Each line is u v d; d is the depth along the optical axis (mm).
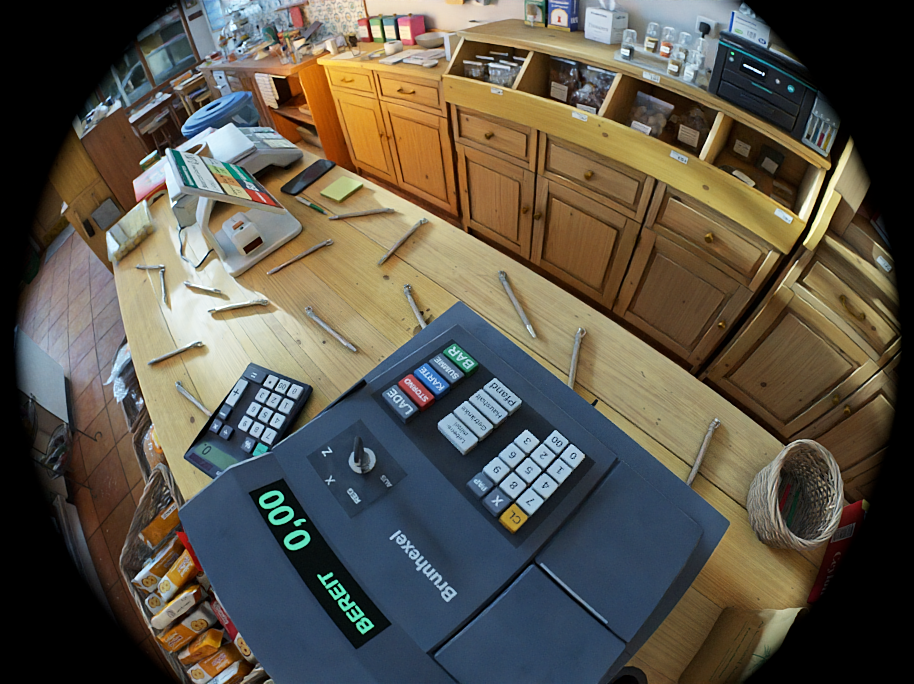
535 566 274
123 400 1150
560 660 208
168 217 912
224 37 2699
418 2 1516
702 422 467
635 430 474
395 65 1436
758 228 821
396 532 274
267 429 496
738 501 399
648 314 1412
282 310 647
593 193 1224
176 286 727
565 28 1113
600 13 938
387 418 339
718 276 1049
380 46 1709
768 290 945
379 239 722
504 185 1528
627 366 527
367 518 280
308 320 627
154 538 629
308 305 646
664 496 296
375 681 187
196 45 3418
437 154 1731
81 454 1478
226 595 218
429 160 1809
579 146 1127
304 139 2683
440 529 277
